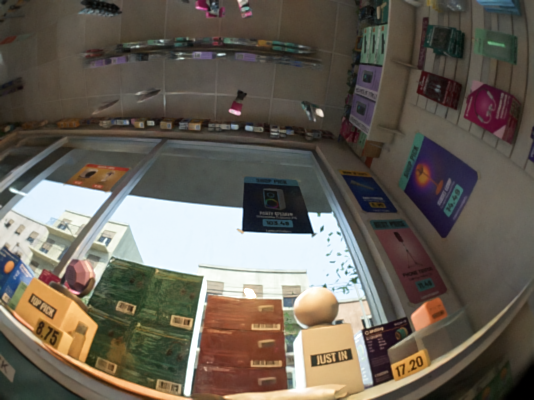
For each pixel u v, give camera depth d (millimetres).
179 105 2284
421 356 182
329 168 1774
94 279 430
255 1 1735
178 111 2318
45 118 2289
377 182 1573
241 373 388
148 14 1762
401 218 1166
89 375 78
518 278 253
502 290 323
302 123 2362
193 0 1718
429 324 270
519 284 234
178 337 470
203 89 2199
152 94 1899
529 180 304
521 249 289
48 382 52
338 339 371
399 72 1186
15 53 1656
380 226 1101
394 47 1104
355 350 335
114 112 2305
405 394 76
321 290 511
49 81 2018
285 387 350
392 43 1092
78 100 2200
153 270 664
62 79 2032
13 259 403
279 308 580
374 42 1294
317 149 2141
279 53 1918
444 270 753
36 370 54
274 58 1904
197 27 1870
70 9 1558
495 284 380
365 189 1458
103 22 1741
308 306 475
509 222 397
